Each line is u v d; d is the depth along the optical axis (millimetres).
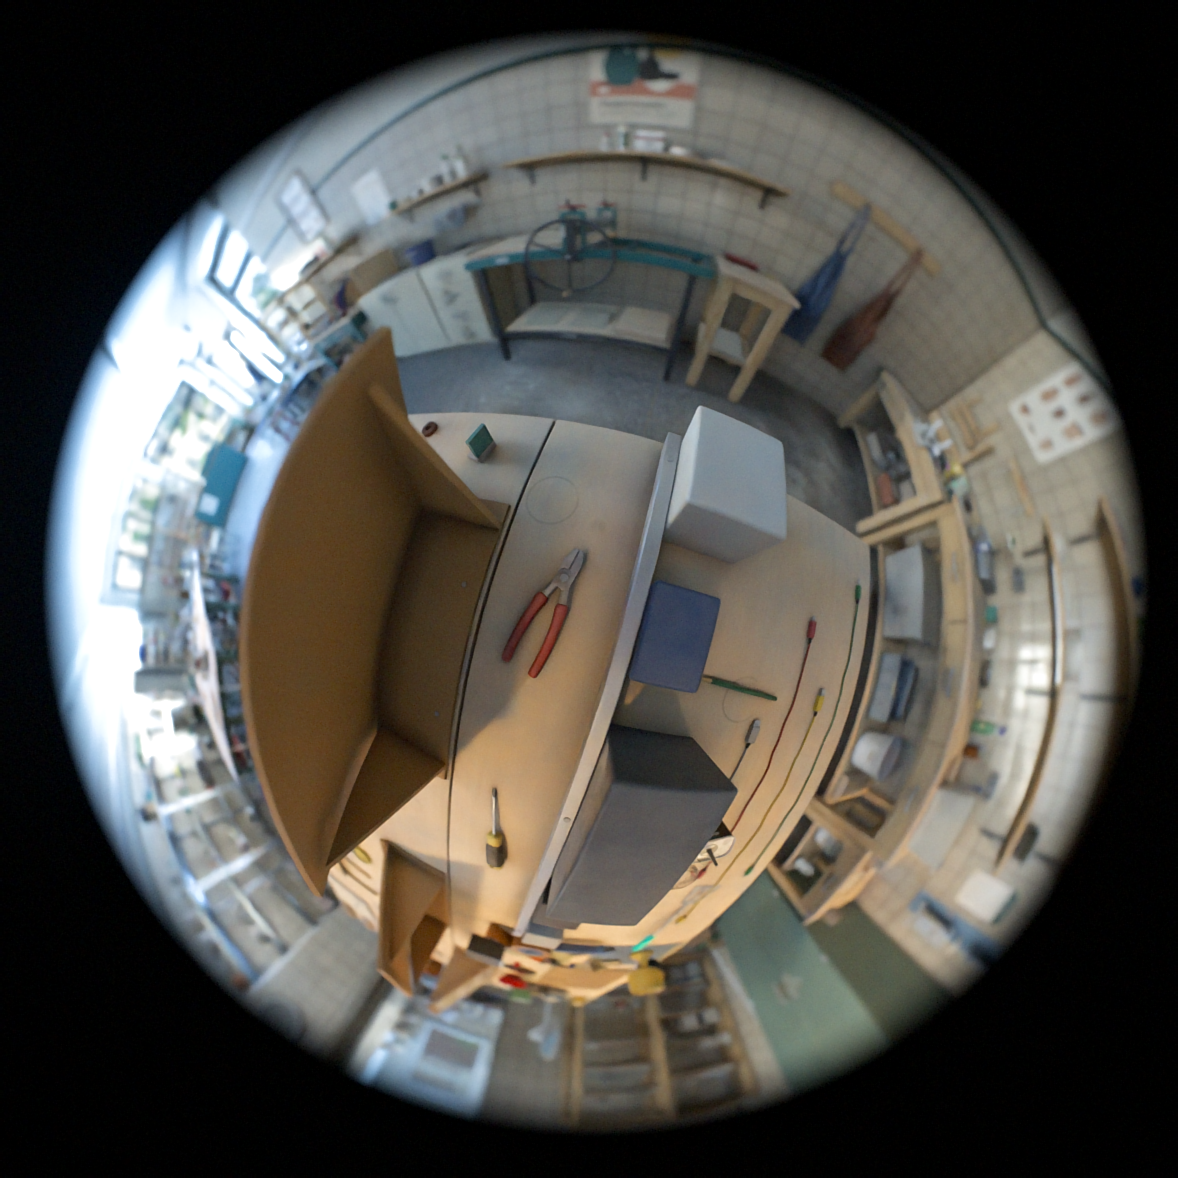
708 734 321
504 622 343
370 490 161
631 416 1286
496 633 341
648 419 1284
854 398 1052
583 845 167
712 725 322
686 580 351
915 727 601
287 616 79
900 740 570
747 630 341
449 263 571
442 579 343
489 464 376
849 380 941
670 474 320
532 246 491
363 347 62
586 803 236
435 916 202
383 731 293
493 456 379
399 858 242
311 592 107
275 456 1409
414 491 262
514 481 371
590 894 150
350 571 168
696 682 265
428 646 330
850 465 1292
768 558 356
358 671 221
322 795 87
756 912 515
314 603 113
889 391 639
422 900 161
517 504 372
